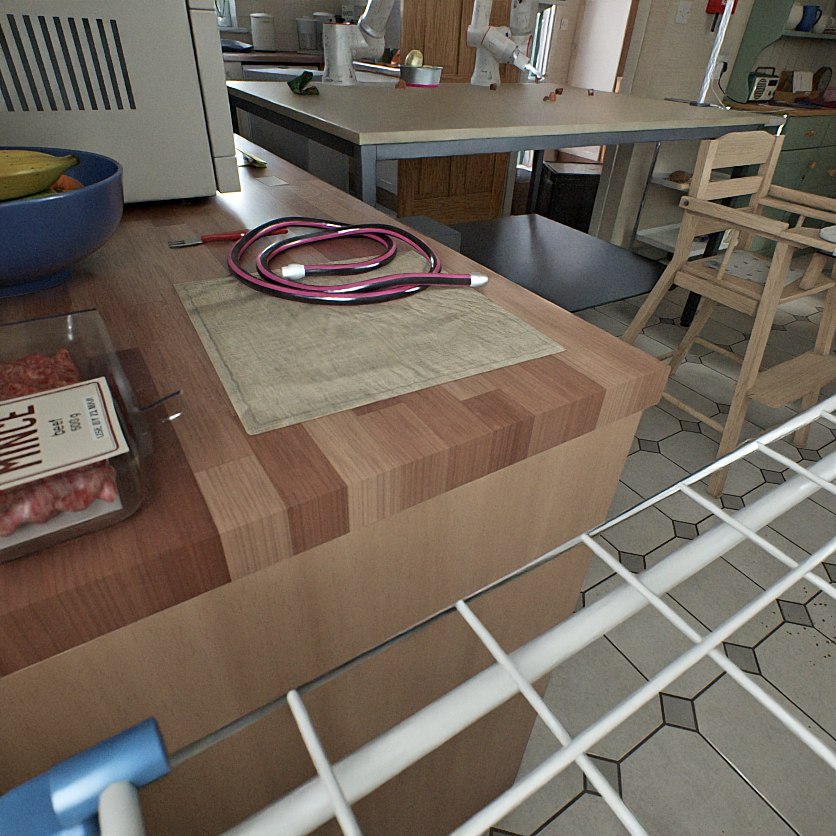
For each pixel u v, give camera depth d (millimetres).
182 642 312
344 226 690
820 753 190
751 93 2964
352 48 2256
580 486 484
